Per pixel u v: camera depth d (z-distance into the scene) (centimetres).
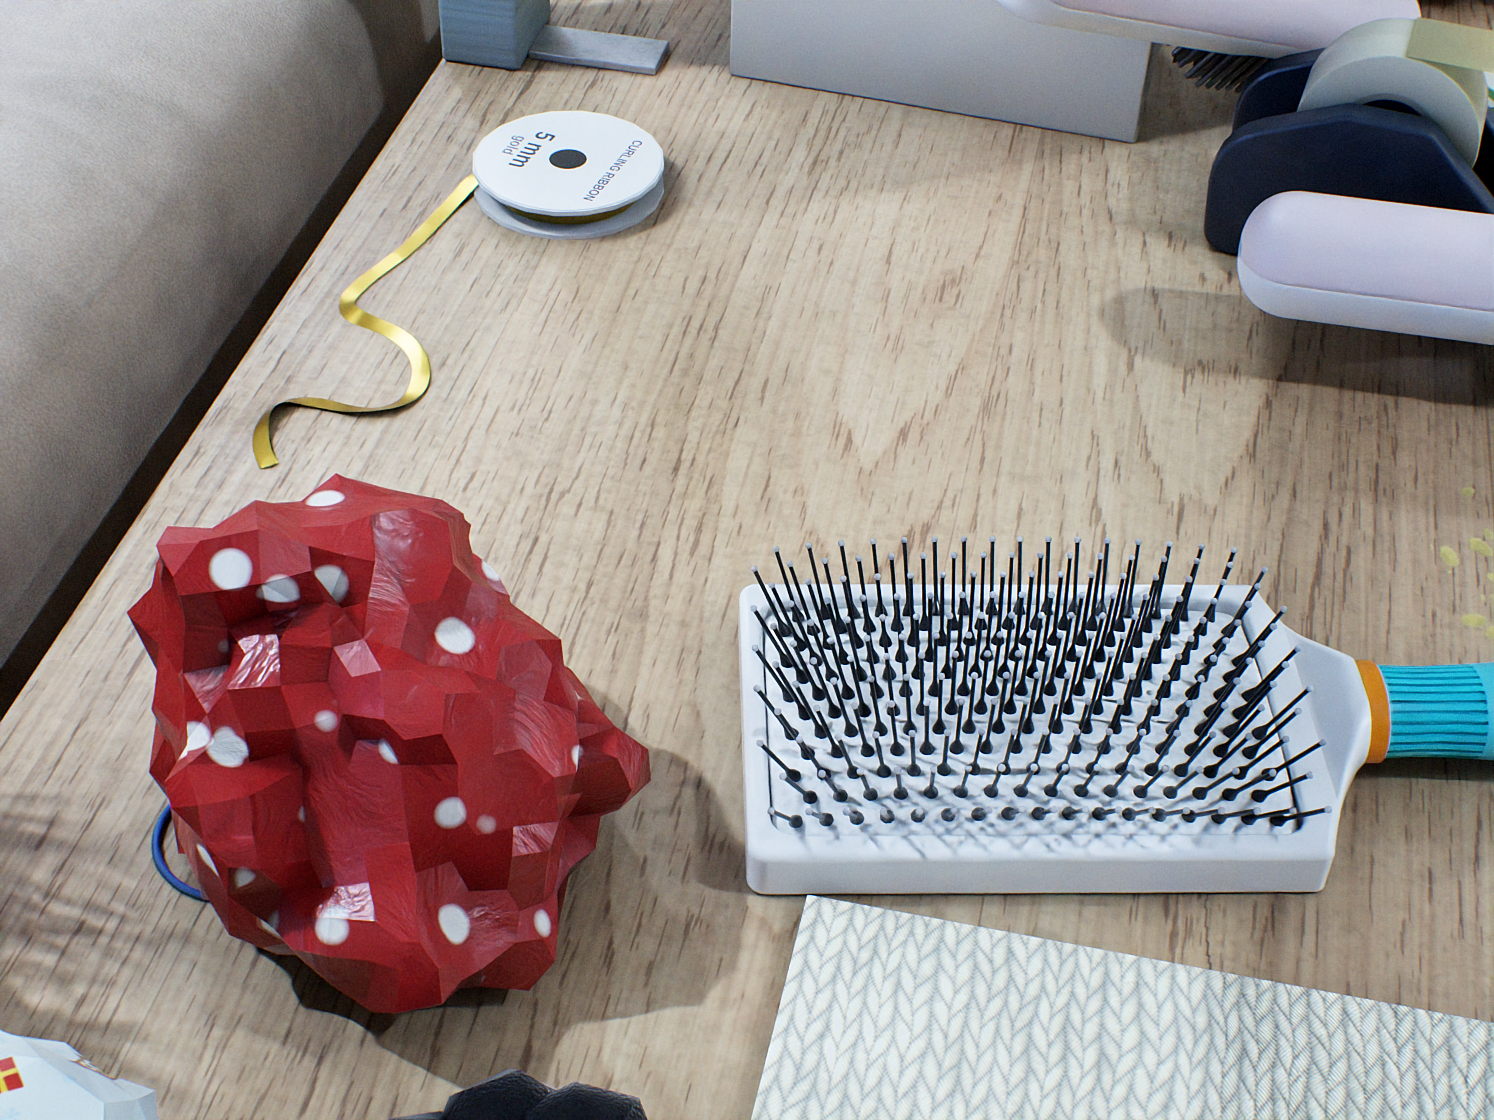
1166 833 45.8
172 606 42.3
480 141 68.3
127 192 59.9
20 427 53.8
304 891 41.1
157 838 46.2
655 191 66.2
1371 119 60.4
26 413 54.1
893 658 49.0
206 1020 42.9
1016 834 45.6
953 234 65.1
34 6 65.0
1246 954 44.9
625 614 52.1
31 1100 35.4
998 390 59.3
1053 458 57.1
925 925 44.6
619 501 55.3
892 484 56.1
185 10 66.0
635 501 55.3
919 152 68.6
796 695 47.3
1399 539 55.1
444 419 57.6
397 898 40.8
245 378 58.7
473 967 41.6
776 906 45.5
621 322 61.2
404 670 40.6
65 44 63.2
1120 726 47.3
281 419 57.4
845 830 45.6
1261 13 63.0
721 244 64.3
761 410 58.3
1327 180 62.0
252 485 55.3
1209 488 56.4
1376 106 61.5
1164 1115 41.3
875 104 70.8
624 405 58.3
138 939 44.3
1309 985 44.3
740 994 43.8
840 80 70.8
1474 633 52.5
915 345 60.8
